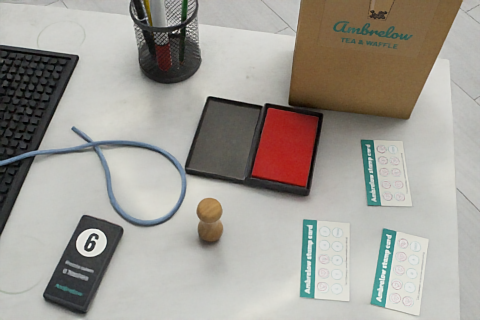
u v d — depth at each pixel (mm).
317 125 663
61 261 568
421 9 534
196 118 681
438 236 601
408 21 550
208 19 1981
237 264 582
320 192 629
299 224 607
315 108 692
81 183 631
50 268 576
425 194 629
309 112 671
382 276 576
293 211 616
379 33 569
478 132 1735
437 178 641
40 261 580
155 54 709
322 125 678
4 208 603
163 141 663
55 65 720
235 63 730
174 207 611
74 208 614
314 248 592
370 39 579
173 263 582
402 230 605
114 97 697
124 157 650
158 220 602
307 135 653
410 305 559
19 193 623
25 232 597
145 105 691
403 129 677
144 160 648
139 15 643
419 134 674
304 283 571
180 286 568
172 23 727
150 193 625
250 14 1998
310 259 585
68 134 667
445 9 529
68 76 706
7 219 603
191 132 670
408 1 528
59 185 629
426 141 668
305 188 614
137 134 668
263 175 623
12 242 590
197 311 555
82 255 572
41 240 592
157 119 680
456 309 558
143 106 690
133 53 737
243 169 640
